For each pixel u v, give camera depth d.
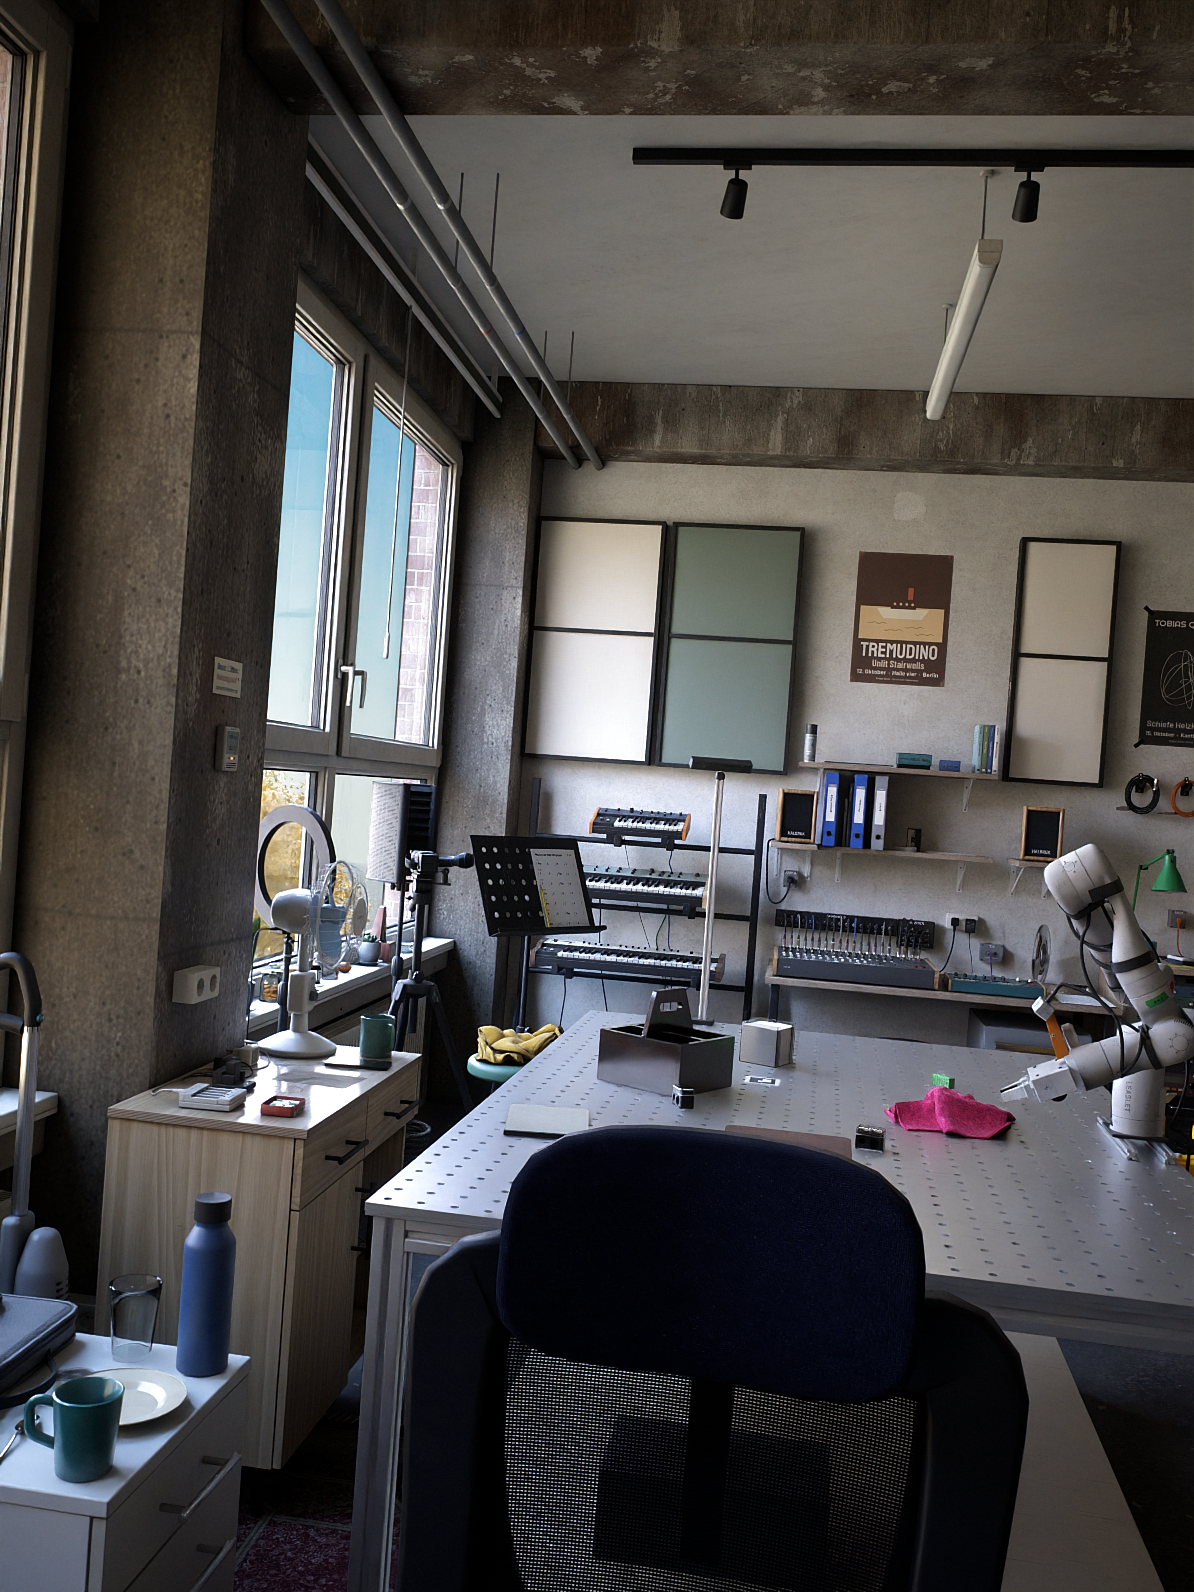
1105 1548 2.355
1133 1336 1.810
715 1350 1.010
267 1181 2.646
